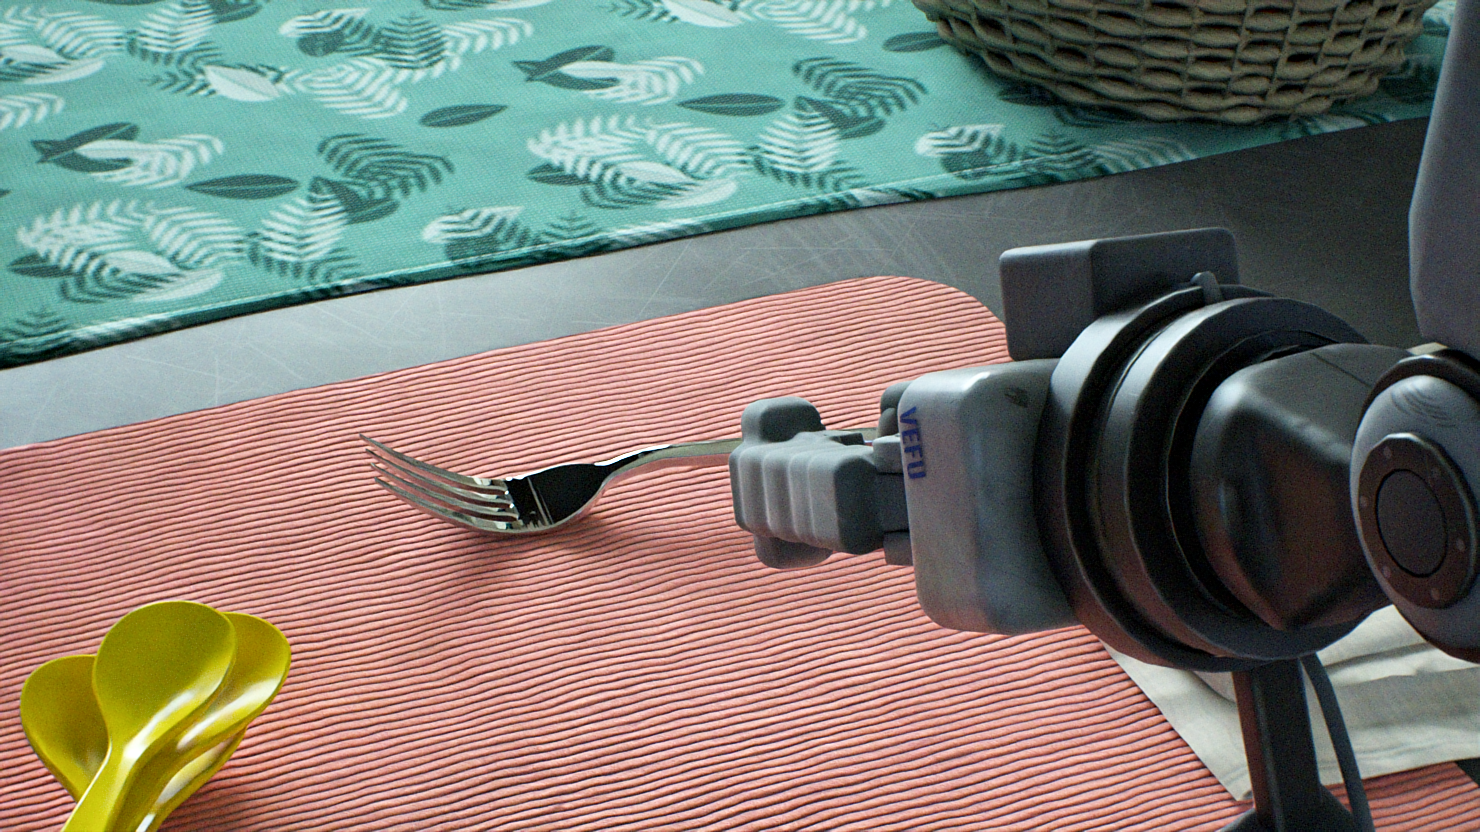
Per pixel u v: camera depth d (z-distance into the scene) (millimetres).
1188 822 687
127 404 844
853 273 907
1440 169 455
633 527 788
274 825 686
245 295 894
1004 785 699
